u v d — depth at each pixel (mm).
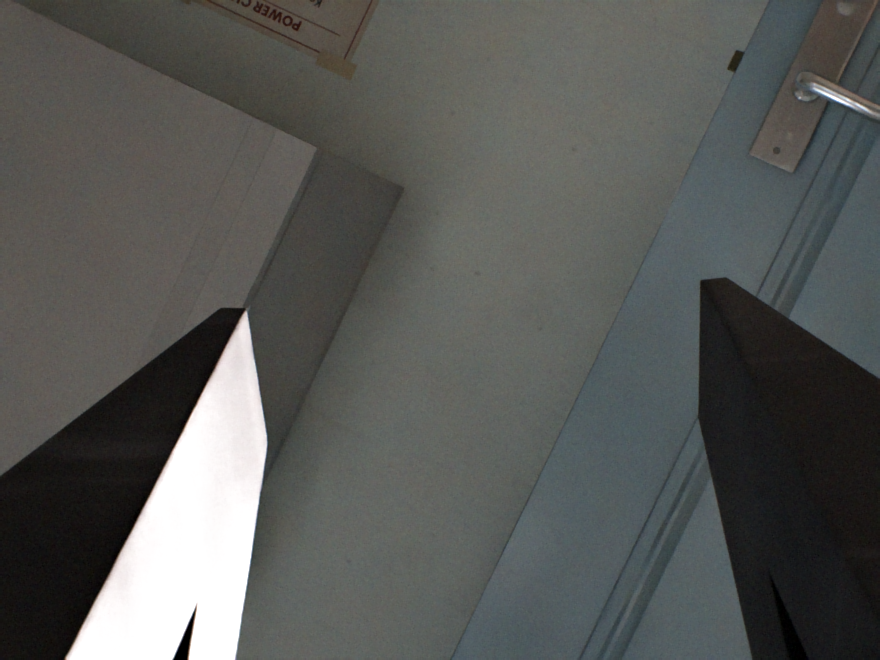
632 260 1848
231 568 112
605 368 1702
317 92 1933
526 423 1863
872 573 84
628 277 1848
